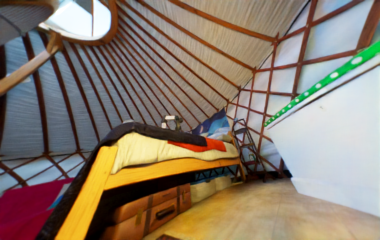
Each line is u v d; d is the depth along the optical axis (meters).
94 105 2.628
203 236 0.427
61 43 1.977
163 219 0.673
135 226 0.574
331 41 1.014
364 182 0.496
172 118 1.533
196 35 1.663
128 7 1.674
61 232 0.409
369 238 0.367
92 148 3.182
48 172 2.754
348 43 0.943
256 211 0.540
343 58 0.956
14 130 2.449
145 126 0.717
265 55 1.589
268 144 1.531
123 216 0.558
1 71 2.024
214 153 1.243
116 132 0.602
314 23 1.084
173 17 1.588
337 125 0.520
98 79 2.381
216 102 2.533
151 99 2.769
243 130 1.679
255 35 1.428
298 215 0.470
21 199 2.054
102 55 2.157
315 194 0.648
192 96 2.575
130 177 0.576
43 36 1.946
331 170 0.571
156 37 1.868
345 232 0.381
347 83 0.481
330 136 0.546
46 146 2.741
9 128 2.414
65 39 1.974
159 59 2.133
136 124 0.681
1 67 2.005
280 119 0.783
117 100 2.685
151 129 0.731
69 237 0.414
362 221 0.442
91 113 2.685
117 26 1.872
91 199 0.462
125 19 1.829
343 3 0.977
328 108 0.536
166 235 0.499
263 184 1.141
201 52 1.822
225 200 0.817
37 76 2.137
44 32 1.910
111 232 0.556
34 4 1.299
